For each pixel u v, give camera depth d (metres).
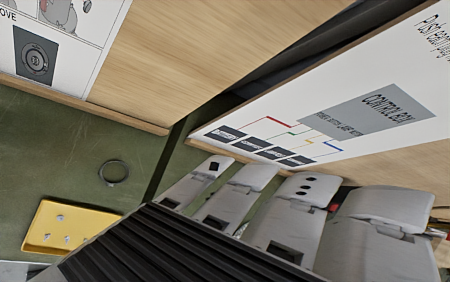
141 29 0.171
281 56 0.232
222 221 0.062
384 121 0.241
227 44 0.175
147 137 0.318
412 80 0.185
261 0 0.141
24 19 0.175
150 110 0.278
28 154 0.275
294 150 0.333
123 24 0.169
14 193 0.282
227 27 0.161
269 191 0.421
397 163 0.332
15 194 0.282
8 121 0.260
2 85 0.249
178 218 0.054
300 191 0.066
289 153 0.344
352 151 0.314
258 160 0.386
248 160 0.365
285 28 0.156
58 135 0.280
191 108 0.263
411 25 0.144
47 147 0.280
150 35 0.175
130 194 0.332
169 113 0.279
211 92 0.231
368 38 0.157
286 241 0.051
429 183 0.390
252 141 0.322
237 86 0.304
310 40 0.205
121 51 0.194
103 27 0.173
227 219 0.062
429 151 0.289
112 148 0.306
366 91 0.203
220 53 0.183
